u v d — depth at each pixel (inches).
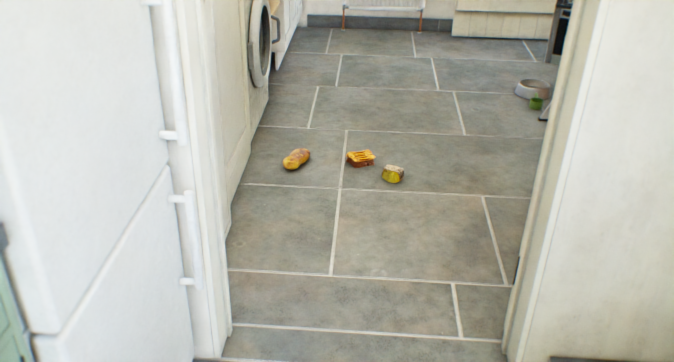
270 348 74.58
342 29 188.55
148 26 51.03
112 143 44.95
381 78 153.90
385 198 104.80
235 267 88.00
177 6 51.95
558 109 58.03
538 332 67.39
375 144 122.34
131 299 50.28
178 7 51.98
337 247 92.53
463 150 120.66
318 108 137.24
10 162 32.26
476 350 74.84
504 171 113.60
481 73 158.01
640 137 54.97
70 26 37.78
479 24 181.41
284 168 113.29
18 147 32.77
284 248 92.10
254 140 123.03
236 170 105.71
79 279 40.71
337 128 128.42
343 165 114.90
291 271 87.42
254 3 113.61
